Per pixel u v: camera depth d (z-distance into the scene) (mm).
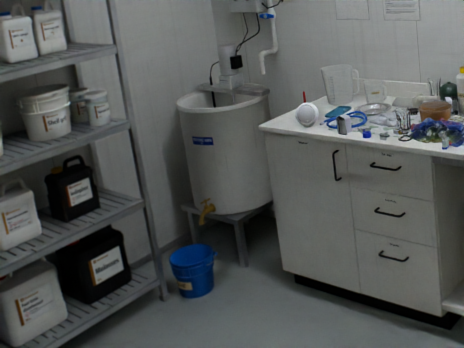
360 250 2747
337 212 2770
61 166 3003
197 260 3218
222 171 3244
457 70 2966
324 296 3002
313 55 3430
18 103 2590
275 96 3658
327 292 3027
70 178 2729
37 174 2900
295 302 2970
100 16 3155
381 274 2712
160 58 3485
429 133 2495
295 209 2913
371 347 2598
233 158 3242
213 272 3298
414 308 2653
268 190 3398
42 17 2622
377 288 2744
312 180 2810
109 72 3213
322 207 2814
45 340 2562
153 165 3470
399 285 2670
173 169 3590
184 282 3035
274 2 3499
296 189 2879
